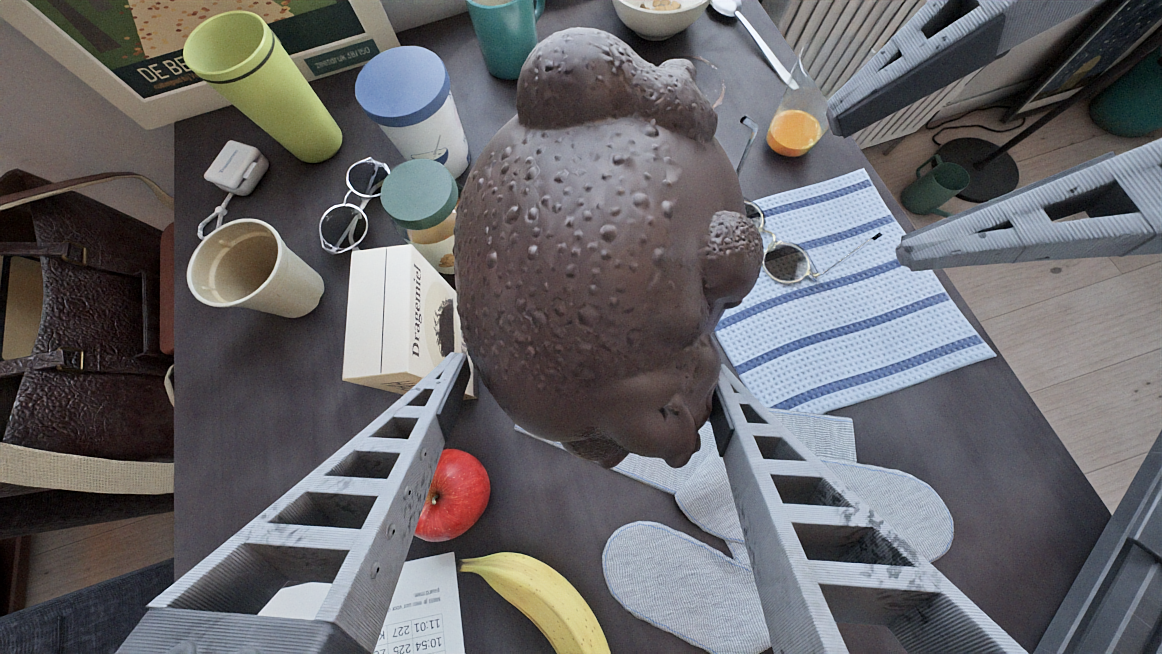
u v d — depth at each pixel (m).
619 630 0.333
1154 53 1.139
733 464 0.089
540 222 0.078
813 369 0.385
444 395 0.098
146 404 0.511
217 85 0.382
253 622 0.057
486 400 0.398
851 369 0.382
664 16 0.460
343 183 0.491
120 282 0.535
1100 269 1.141
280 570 0.074
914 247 0.066
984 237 0.060
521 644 0.334
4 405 0.482
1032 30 0.066
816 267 0.416
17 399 0.411
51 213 0.497
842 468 0.352
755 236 0.081
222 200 0.496
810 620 0.058
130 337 0.522
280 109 0.420
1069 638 0.298
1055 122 1.294
